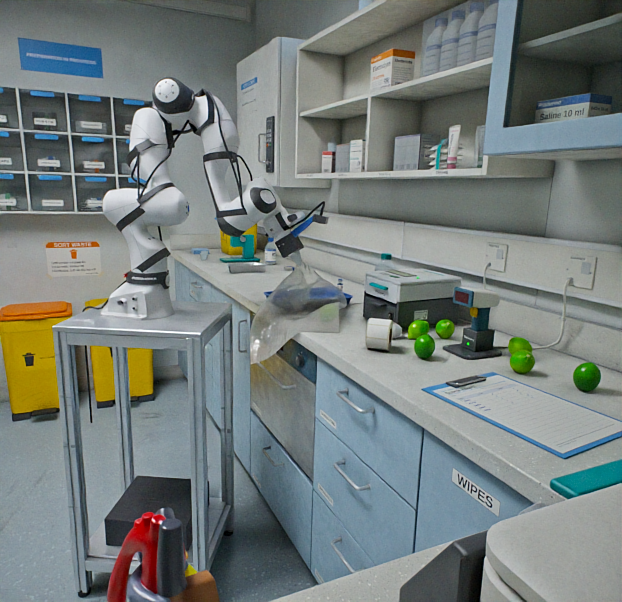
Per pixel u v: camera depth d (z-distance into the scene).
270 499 1.976
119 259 3.262
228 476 1.930
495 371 1.239
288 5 2.838
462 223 1.720
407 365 1.267
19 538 1.964
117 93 3.056
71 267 3.156
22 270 3.051
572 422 0.966
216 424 2.913
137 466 2.468
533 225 1.463
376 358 1.314
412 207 1.959
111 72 3.020
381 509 1.234
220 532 1.803
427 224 1.853
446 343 1.455
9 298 3.055
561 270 1.350
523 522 0.345
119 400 1.906
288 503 1.802
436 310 1.587
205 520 1.587
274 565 1.846
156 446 2.657
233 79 3.313
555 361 1.322
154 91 1.493
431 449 1.038
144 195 1.514
